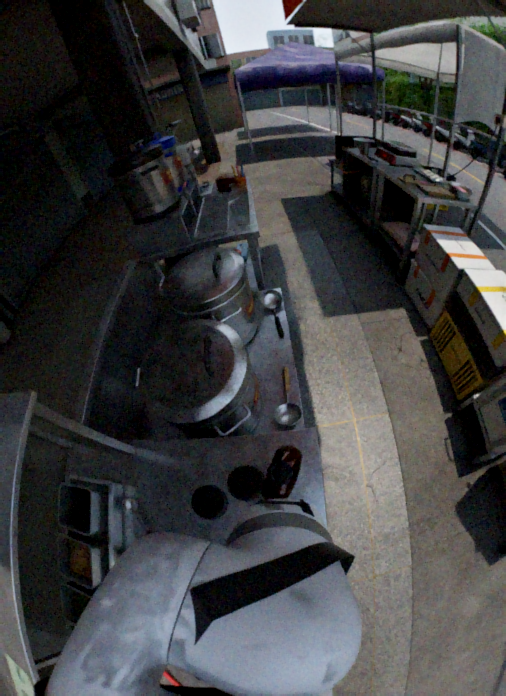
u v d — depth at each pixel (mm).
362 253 1975
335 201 2592
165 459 505
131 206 862
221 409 588
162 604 54
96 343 751
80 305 2412
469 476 904
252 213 1108
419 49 1001
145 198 829
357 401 1321
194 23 1535
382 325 1550
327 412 1326
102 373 778
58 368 1944
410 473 1033
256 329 1109
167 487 469
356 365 1439
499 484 798
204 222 1108
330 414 1317
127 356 958
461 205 1048
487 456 793
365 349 1483
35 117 2270
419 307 1514
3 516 163
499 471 838
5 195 2338
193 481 470
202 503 421
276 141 5292
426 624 497
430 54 1024
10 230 2671
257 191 3072
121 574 63
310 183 3014
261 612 53
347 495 1062
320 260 2000
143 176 748
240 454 487
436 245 1124
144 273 2406
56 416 313
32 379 1963
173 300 825
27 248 3185
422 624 507
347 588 67
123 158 673
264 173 3538
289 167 3586
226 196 1256
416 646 422
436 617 501
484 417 860
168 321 1266
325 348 1543
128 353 968
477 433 1012
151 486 474
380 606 664
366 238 2090
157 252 1063
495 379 936
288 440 485
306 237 2220
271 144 5082
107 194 5624
